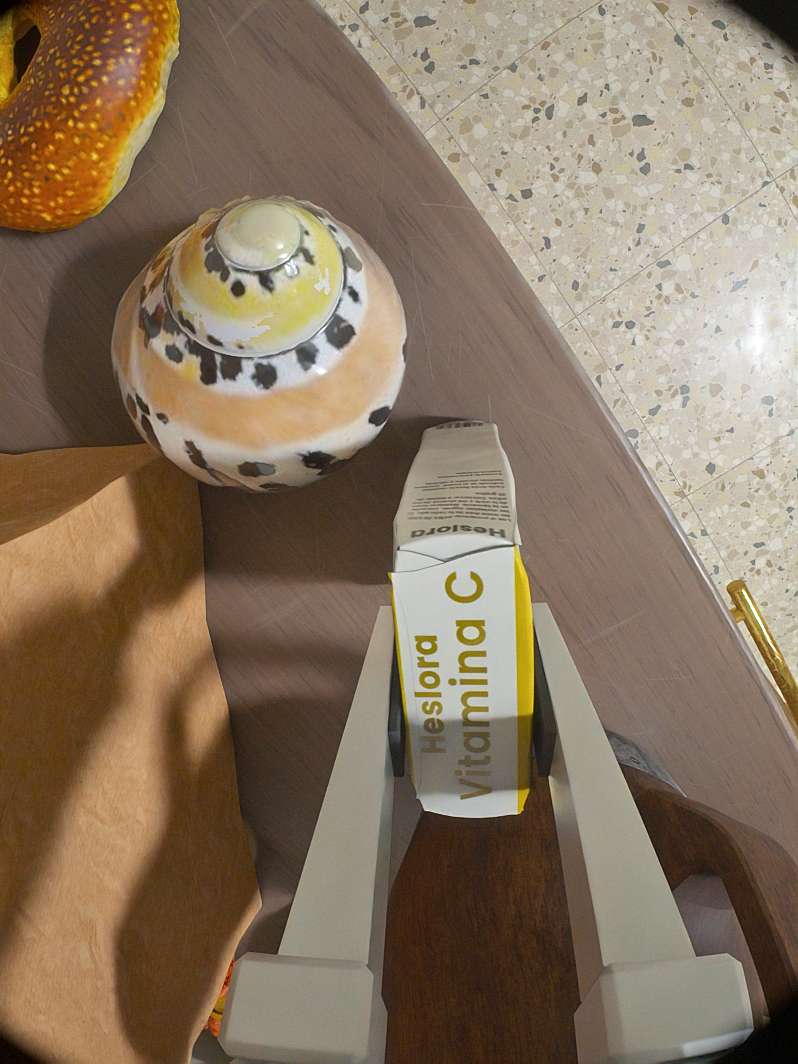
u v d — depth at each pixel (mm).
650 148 817
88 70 128
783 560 1024
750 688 196
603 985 57
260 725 237
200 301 115
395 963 154
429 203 156
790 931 96
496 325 165
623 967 58
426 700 96
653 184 836
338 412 132
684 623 191
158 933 183
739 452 967
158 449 144
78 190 148
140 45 130
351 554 201
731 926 130
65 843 134
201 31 146
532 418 174
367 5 797
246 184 161
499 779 100
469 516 93
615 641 198
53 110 132
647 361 938
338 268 118
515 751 97
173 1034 188
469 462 123
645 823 150
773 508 992
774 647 328
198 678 212
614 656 200
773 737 203
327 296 117
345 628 213
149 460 187
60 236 174
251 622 218
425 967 143
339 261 118
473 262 160
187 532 195
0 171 140
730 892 112
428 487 109
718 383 931
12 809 114
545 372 168
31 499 176
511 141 846
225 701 231
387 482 189
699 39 737
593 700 208
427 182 154
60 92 130
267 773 247
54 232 174
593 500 180
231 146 157
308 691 226
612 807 77
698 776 214
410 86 837
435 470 120
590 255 892
